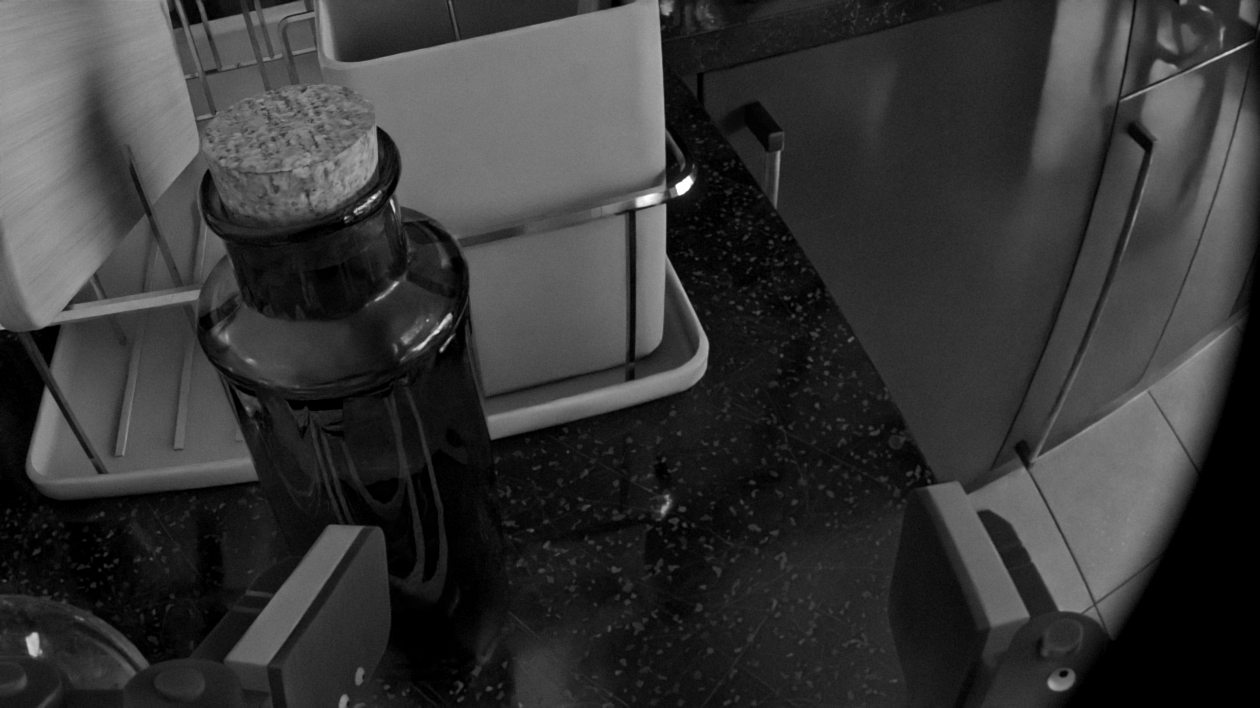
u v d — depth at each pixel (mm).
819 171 599
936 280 654
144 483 334
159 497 337
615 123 273
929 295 662
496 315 310
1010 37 538
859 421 266
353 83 269
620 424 308
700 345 310
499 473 307
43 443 365
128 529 326
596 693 218
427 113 273
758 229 371
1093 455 850
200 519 323
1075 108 564
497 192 286
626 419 309
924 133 581
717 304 342
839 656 193
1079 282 664
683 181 273
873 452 252
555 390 328
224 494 332
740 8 540
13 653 281
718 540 250
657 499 274
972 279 655
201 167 538
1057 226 627
